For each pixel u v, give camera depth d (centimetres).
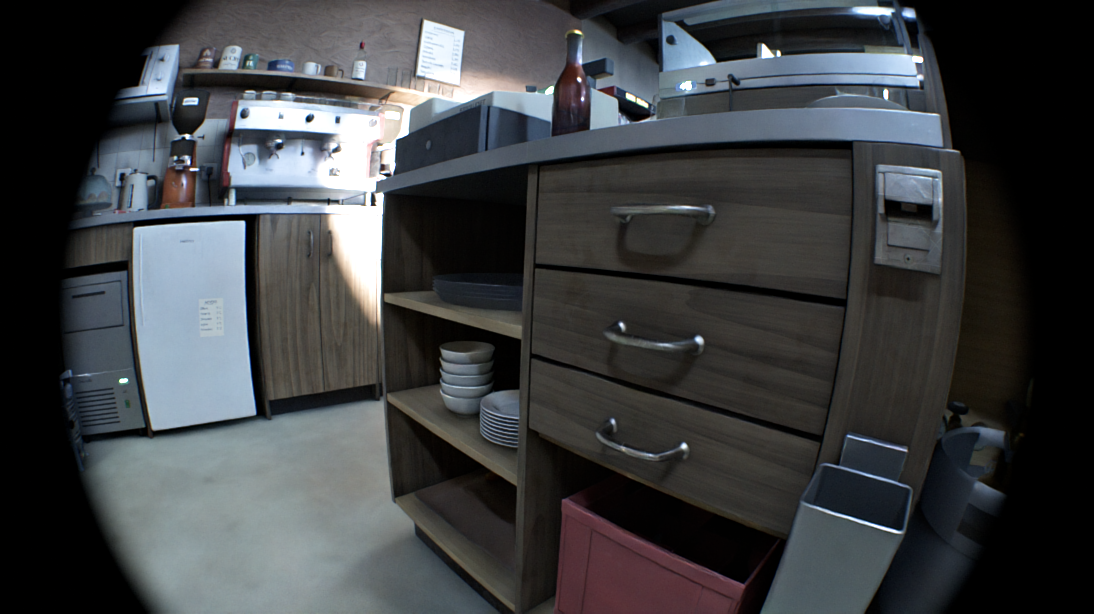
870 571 22.6
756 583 47.9
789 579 27.6
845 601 23.9
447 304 81.2
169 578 66.0
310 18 187.2
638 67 386.9
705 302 41.7
